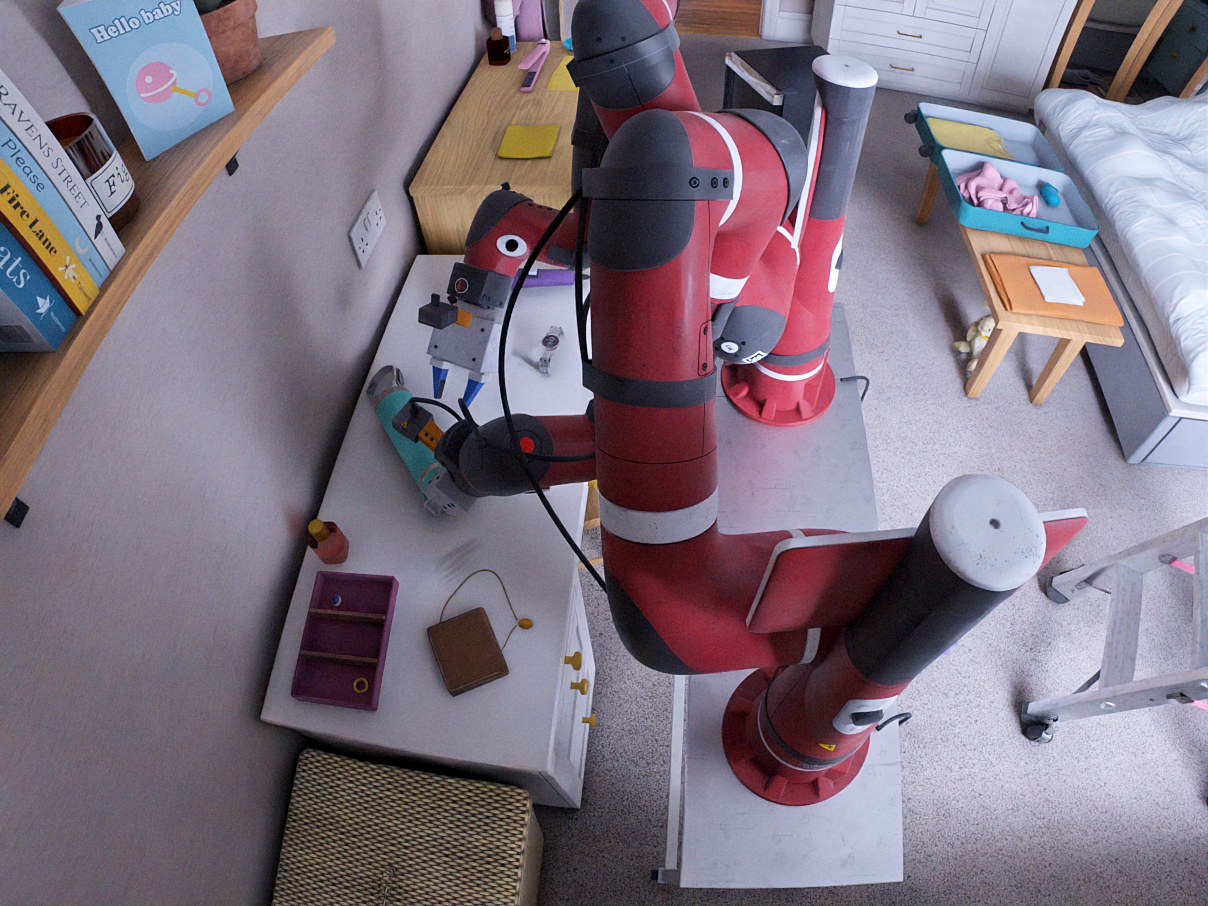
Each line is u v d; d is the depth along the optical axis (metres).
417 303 1.390
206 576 0.835
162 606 0.735
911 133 3.132
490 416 1.223
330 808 0.985
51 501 0.546
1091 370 2.246
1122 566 1.502
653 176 0.468
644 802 1.530
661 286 0.496
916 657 0.491
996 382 2.212
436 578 1.052
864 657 0.542
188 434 0.785
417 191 1.388
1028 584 1.797
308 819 0.972
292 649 0.984
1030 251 1.952
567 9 2.992
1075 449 2.052
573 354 1.299
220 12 0.553
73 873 0.552
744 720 0.905
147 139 0.533
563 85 1.618
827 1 3.144
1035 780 1.487
